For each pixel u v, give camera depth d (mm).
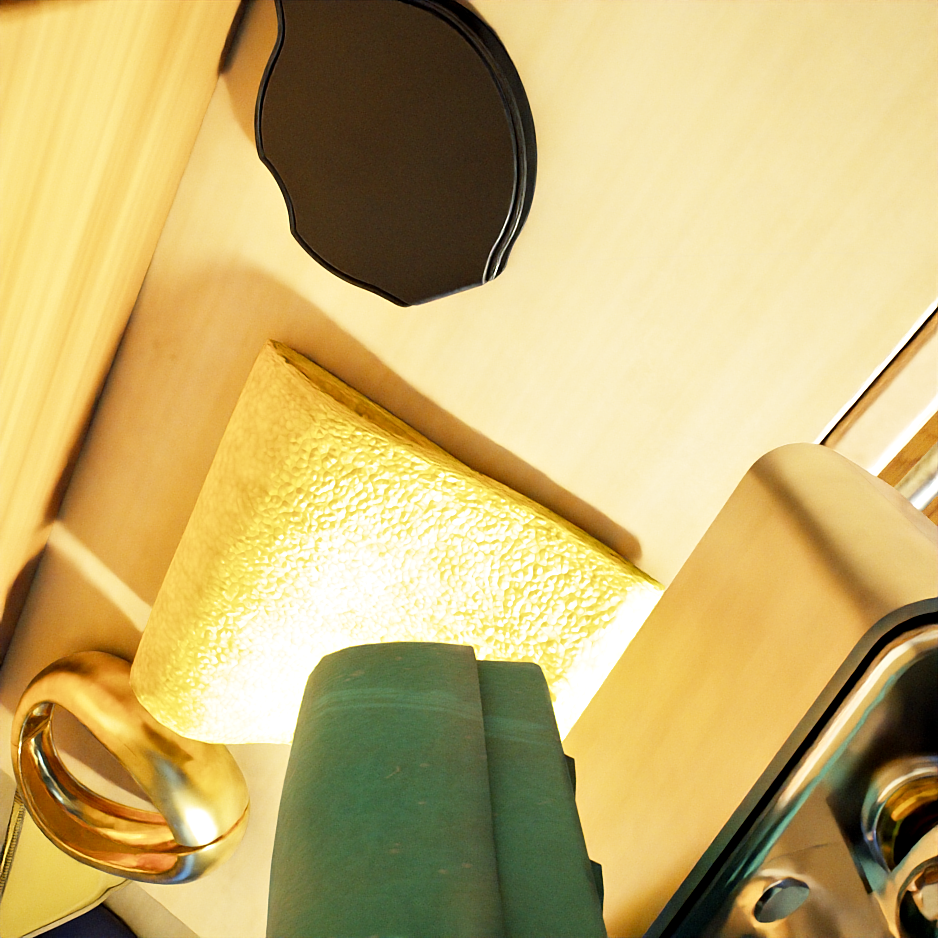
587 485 270
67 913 667
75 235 256
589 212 243
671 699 73
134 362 312
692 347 246
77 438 325
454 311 266
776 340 238
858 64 211
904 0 204
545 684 59
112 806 384
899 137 213
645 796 67
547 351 260
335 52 243
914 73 208
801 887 54
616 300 248
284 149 256
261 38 258
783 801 54
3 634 372
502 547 277
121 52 228
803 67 215
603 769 77
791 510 72
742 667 65
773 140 222
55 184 237
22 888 624
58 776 383
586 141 237
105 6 214
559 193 244
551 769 51
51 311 269
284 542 287
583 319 253
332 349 284
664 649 80
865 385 234
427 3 232
